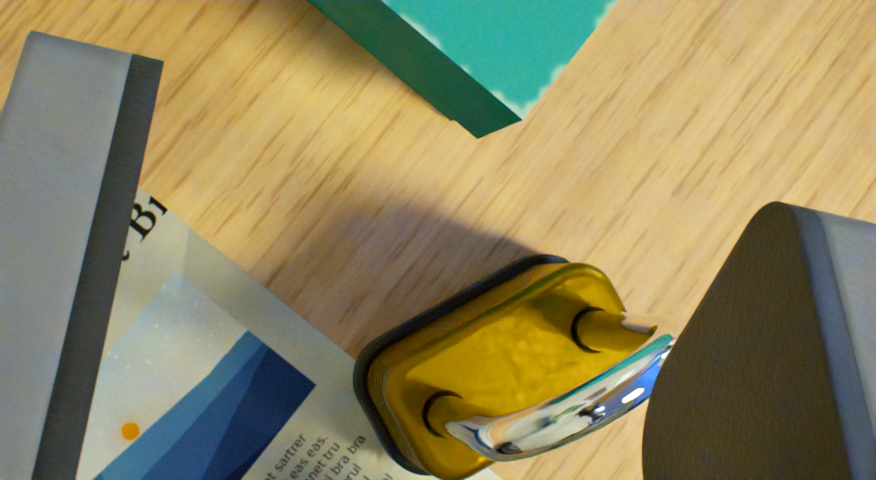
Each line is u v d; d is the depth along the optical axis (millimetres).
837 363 75
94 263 66
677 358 95
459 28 286
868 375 75
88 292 65
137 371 340
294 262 347
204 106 345
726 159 366
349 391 348
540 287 314
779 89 369
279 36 348
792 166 368
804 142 369
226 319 344
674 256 363
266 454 344
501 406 312
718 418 87
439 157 354
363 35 318
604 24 362
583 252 359
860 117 372
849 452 71
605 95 361
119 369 340
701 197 364
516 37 287
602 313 303
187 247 343
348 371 348
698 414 90
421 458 309
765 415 81
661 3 364
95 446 338
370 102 352
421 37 286
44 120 71
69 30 341
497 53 287
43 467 59
